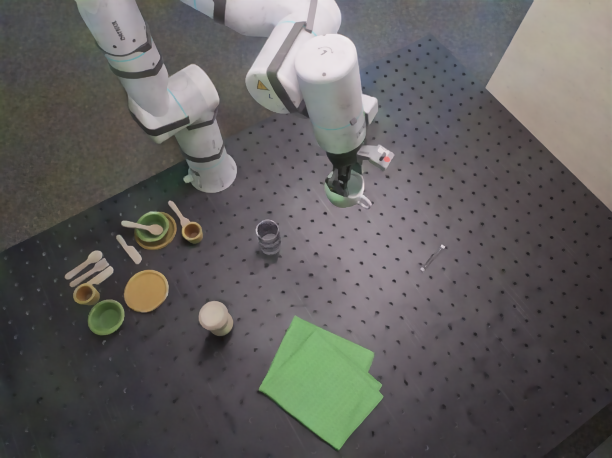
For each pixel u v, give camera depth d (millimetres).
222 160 1337
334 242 1356
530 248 1351
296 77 709
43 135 2365
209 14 769
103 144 2345
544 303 1283
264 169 1458
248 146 1494
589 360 1221
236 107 2446
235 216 1403
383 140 1505
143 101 996
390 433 1146
